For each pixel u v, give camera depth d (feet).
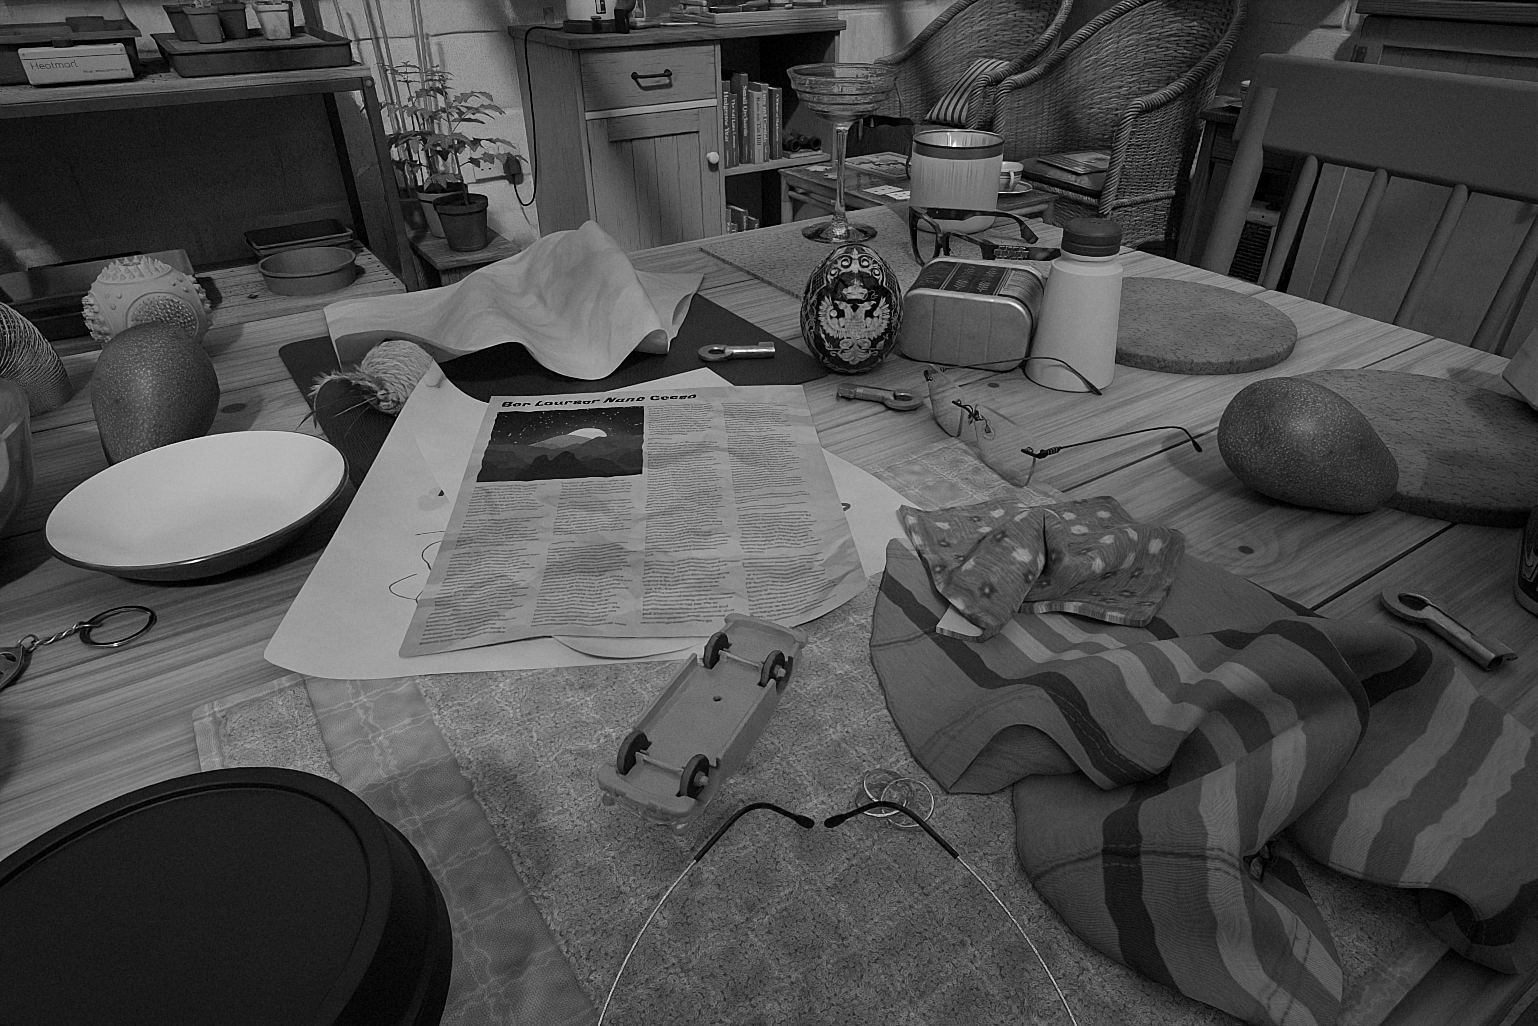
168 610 1.500
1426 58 6.641
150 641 1.444
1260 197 9.324
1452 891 0.920
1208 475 1.847
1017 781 1.167
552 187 9.030
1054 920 1.011
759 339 2.449
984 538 1.573
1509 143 2.488
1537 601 1.456
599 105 8.100
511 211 9.456
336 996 0.484
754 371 2.274
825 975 0.959
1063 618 1.435
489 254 7.582
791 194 8.761
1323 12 8.534
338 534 1.583
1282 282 8.985
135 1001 0.490
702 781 1.065
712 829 1.115
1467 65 6.457
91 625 1.450
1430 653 1.211
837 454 1.929
